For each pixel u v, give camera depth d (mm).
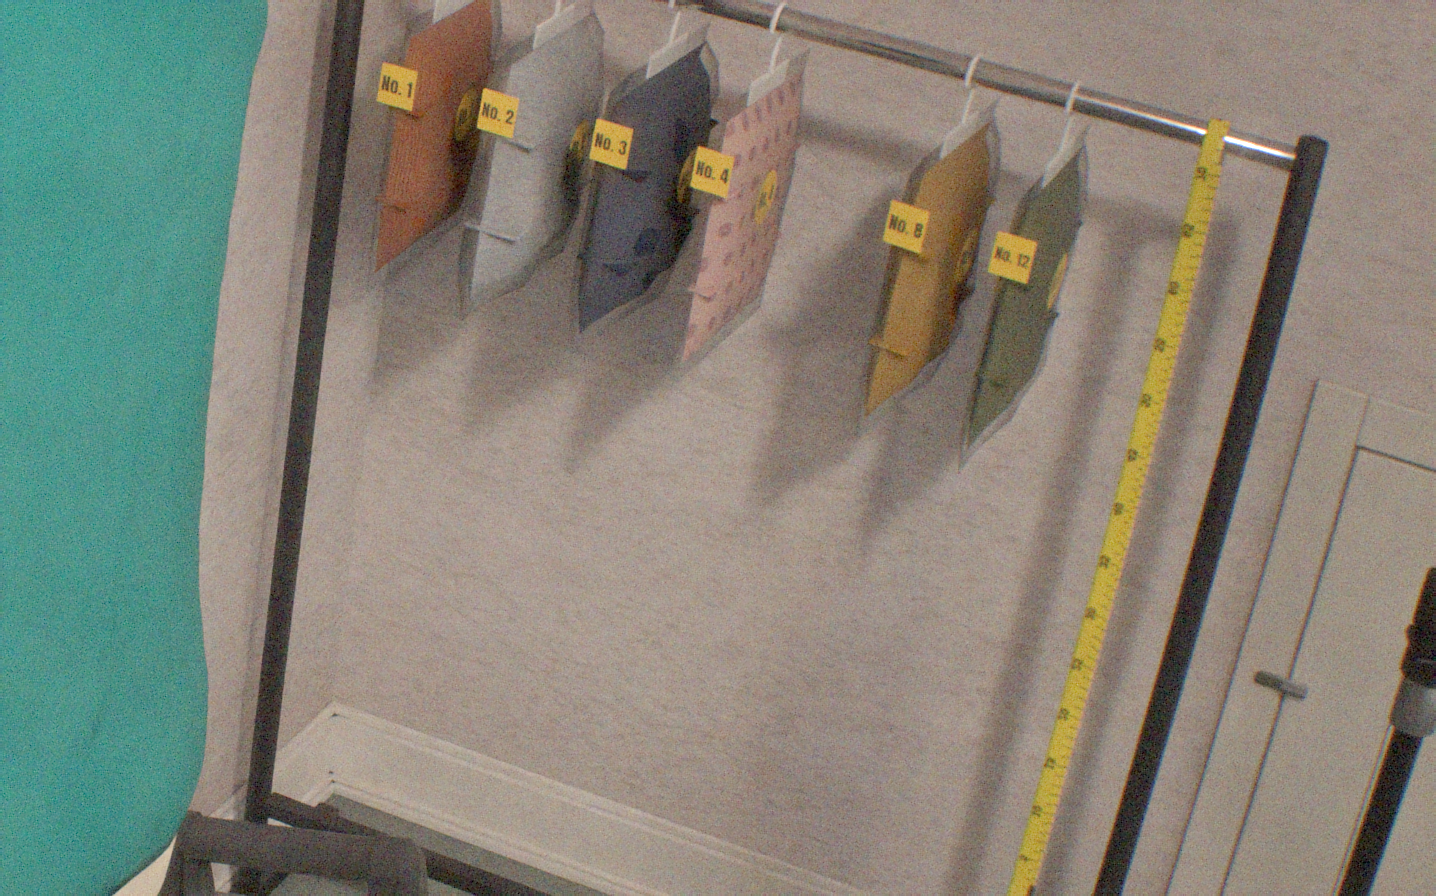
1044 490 2634
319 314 2601
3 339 1161
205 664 1429
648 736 2954
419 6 2755
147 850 1381
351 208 2757
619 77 2683
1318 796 2598
